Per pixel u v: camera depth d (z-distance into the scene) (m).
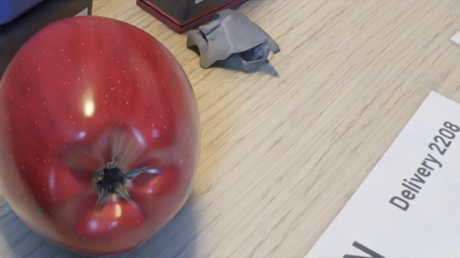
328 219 0.347
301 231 0.340
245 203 0.348
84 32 0.295
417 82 0.429
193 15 0.432
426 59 0.446
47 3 0.367
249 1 0.467
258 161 0.369
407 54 0.447
